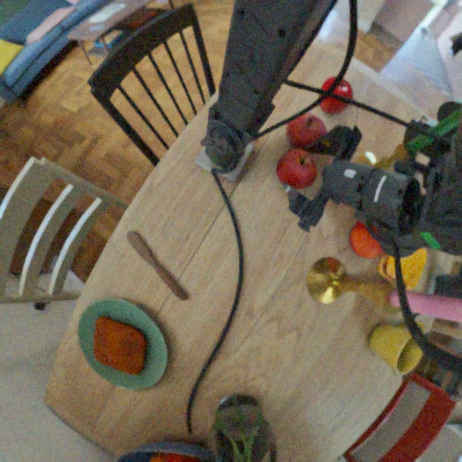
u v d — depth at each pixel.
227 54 0.121
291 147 0.371
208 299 0.327
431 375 0.899
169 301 0.326
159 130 1.194
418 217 0.160
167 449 0.207
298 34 0.081
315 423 0.281
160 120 1.208
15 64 0.880
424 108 1.304
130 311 0.309
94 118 1.220
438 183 0.123
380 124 0.388
